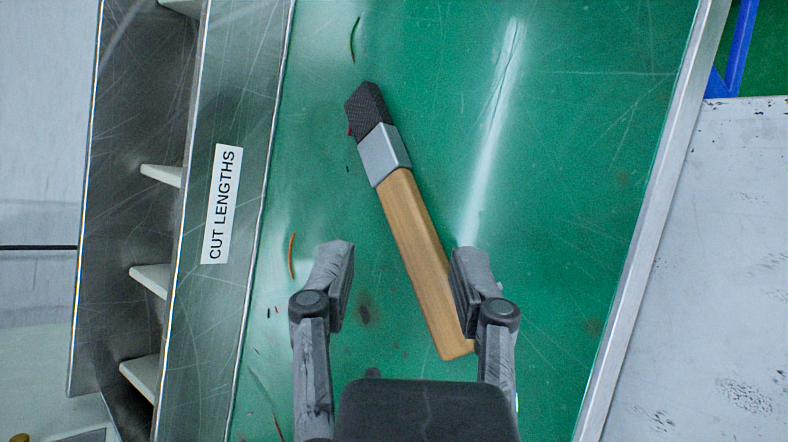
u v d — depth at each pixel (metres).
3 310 0.639
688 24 0.142
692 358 0.230
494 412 0.052
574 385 0.165
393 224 0.218
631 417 0.249
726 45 0.770
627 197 0.154
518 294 0.182
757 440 0.210
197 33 0.394
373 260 0.246
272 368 0.321
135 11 0.357
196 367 0.328
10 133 0.596
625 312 0.161
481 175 0.197
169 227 0.420
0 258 0.622
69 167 0.652
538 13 0.180
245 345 0.352
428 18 0.222
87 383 0.402
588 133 0.164
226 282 0.328
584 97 0.165
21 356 0.487
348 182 0.264
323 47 0.287
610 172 0.158
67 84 0.626
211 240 0.311
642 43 0.152
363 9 0.259
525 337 0.180
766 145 0.211
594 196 0.162
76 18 0.615
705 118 0.229
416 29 0.228
